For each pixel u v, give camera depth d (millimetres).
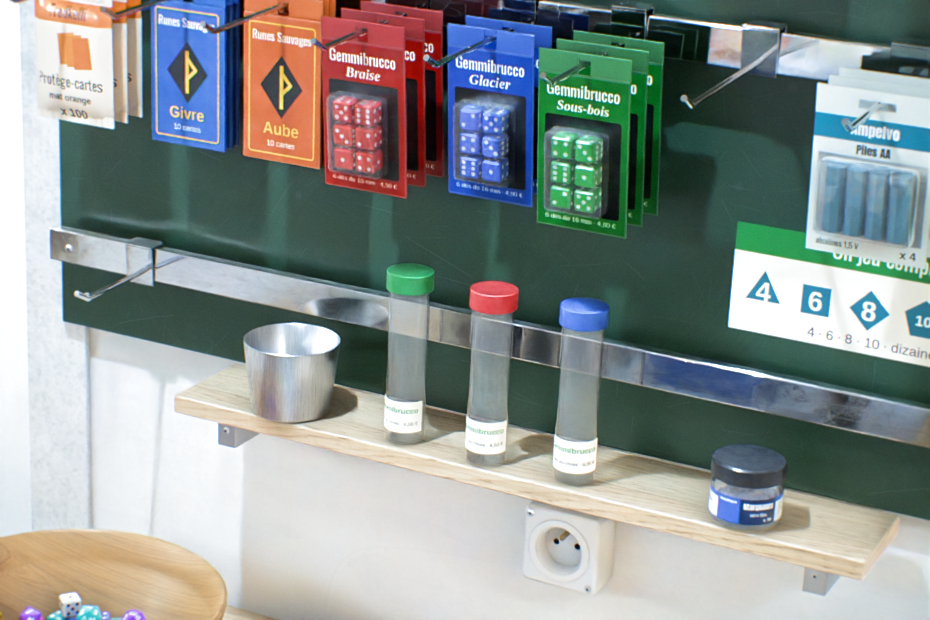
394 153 1565
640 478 1609
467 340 1664
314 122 1628
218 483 1880
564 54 1467
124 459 1924
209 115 1672
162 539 1929
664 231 1591
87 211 1844
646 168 1539
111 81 1677
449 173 1585
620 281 1620
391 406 1641
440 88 1596
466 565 1779
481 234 1665
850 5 1476
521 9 1559
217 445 1869
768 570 1647
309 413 1683
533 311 1663
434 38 1583
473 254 1674
